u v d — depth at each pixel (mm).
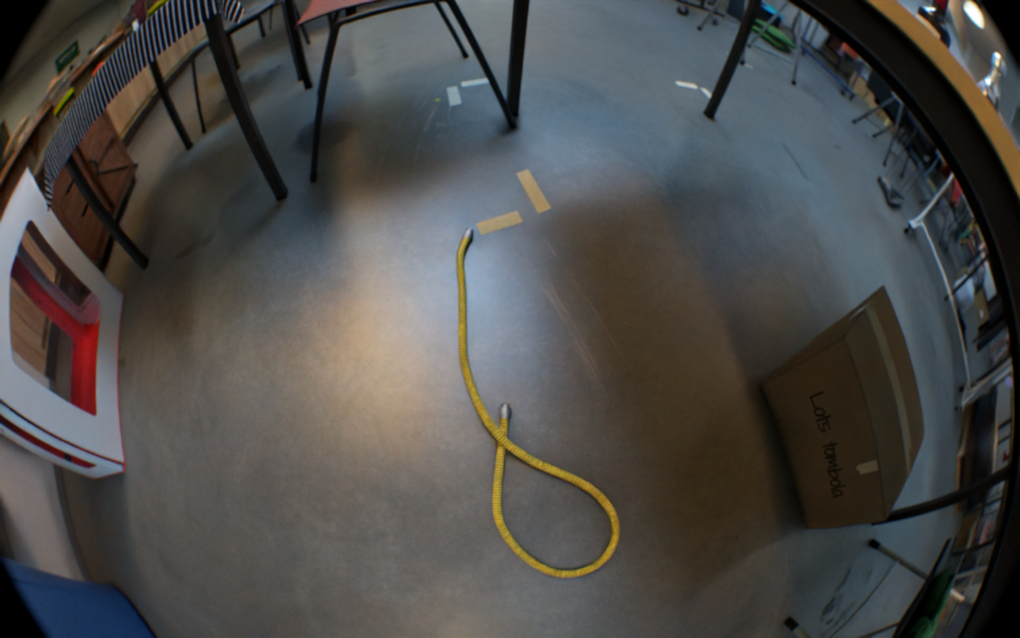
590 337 712
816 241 888
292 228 778
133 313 652
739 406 670
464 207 815
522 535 564
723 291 775
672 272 783
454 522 567
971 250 1154
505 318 717
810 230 904
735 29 1955
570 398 665
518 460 617
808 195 982
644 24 1485
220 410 596
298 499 551
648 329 726
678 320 738
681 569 534
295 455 584
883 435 359
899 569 365
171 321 659
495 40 1197
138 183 891
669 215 849
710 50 1458
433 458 609
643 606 503
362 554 525
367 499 569
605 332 718
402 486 585
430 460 608
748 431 648
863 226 989
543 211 823
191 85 1297
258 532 506
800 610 438
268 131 942
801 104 1398
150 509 443
